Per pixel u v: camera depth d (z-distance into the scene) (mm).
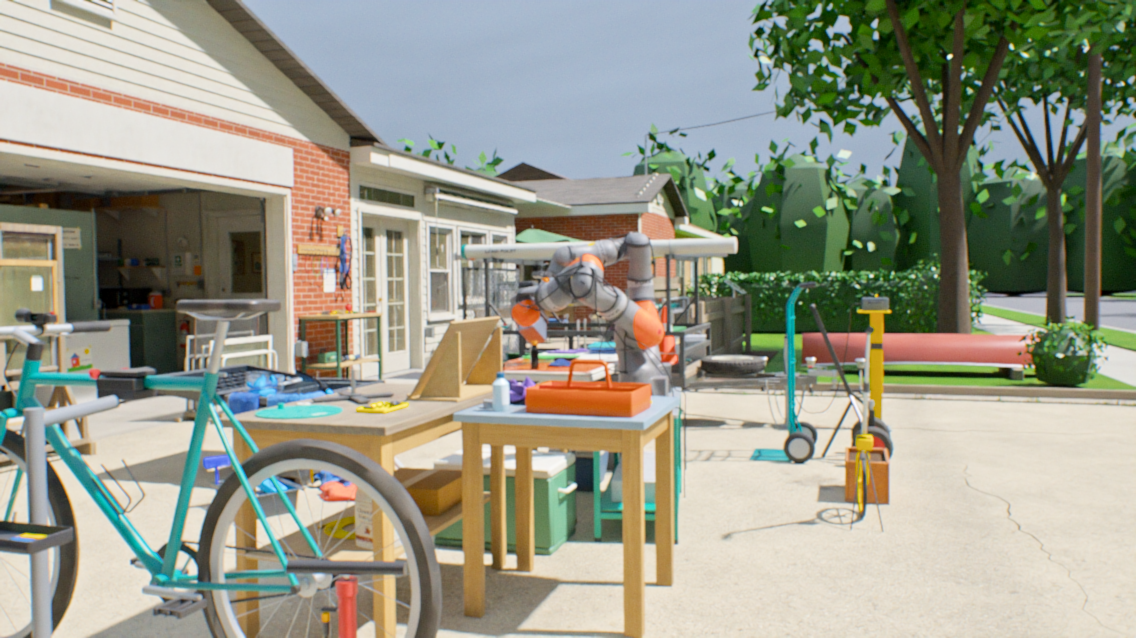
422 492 3203
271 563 3598
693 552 3679
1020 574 3360
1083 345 8412
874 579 3322
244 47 8366
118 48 6917
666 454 3249
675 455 3771
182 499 2092
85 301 8861
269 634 2864
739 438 6334
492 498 3481
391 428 2604
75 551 2223
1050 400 7968
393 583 2666
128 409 8218
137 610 3091
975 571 3400
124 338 8586
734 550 3700
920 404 7946
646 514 3803
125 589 3308
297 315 9162
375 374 10969
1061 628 2838
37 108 6205
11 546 1757
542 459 3823
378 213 10691
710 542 3818
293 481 5105
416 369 11737
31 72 6181
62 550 2209
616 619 2957
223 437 2017
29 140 6144
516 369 4203
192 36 7708
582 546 3781
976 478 4981
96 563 3625
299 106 9193
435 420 2937
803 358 10587
